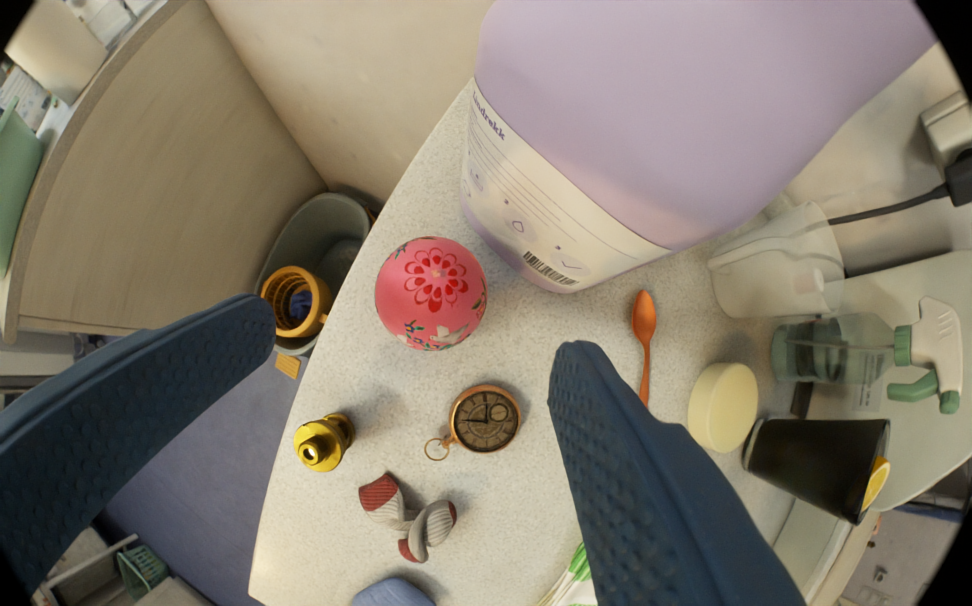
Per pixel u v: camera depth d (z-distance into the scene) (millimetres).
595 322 198
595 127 64
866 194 108
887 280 113
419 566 165
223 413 861
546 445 185
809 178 161
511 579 168
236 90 362
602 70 51
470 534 172
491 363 189
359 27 247
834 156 118
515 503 178
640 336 197
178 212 374
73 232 153
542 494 180
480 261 196
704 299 211
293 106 462
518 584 168
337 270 970
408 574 163
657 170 61
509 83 73
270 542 154
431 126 418
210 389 59
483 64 78
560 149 80
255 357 81
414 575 163
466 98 214
